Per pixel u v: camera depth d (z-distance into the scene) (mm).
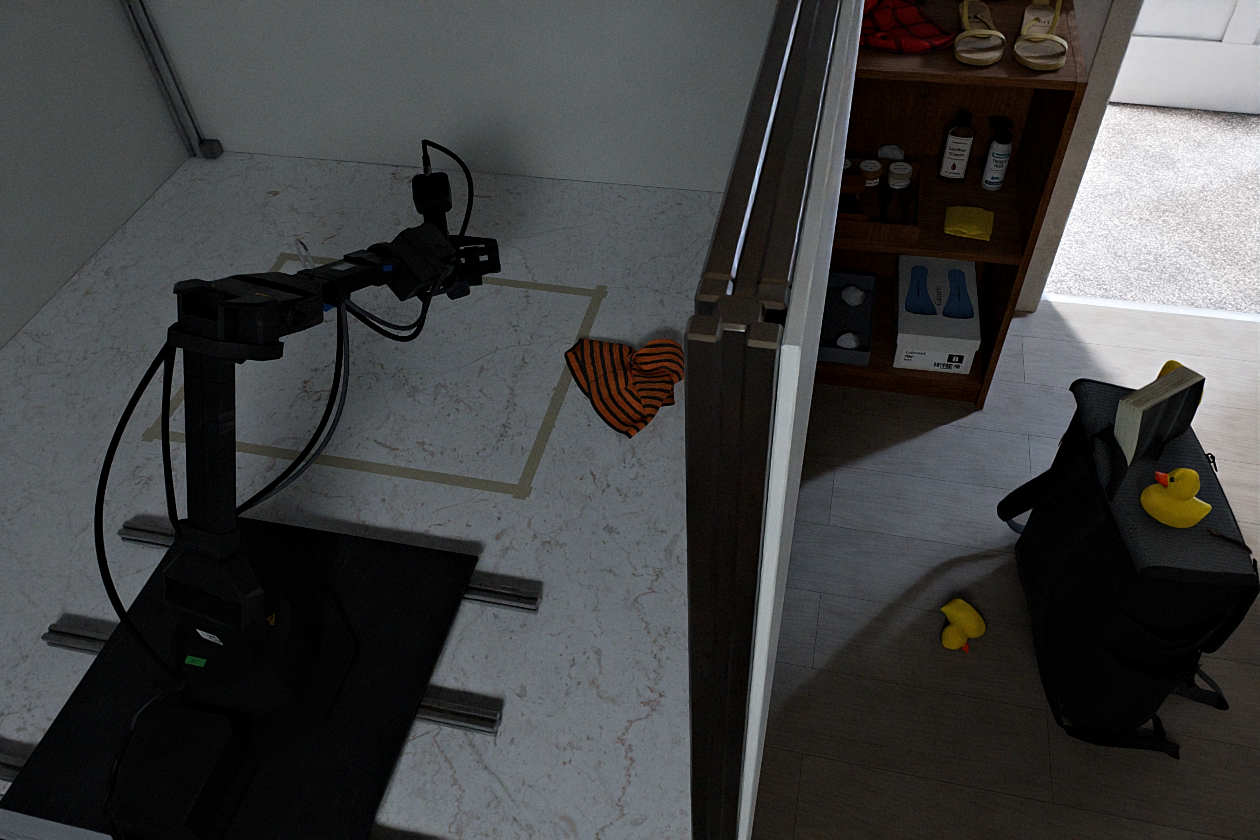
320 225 1642
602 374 1328
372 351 1411
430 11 1518
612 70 1521
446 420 1305
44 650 1090
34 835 947
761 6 1392
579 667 1038
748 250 324
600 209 1629
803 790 1719
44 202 1504
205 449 863
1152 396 1497
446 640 1070
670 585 1103
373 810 917
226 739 917
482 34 1527
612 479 1217
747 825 569
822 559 2056
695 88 1511
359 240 1605
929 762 1741
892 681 1854
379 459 1263
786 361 285
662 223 1591
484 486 1221
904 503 2147
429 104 1646
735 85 1492
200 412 853
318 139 1757
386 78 1628
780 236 318
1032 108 2112
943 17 1904
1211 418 2269
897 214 2118
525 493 1209
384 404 1333
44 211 1507
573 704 1009
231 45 1650
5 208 1436
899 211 2125
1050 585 1600
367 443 1284
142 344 1451
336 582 1100
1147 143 3085
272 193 1719
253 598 908
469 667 1045
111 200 1642
